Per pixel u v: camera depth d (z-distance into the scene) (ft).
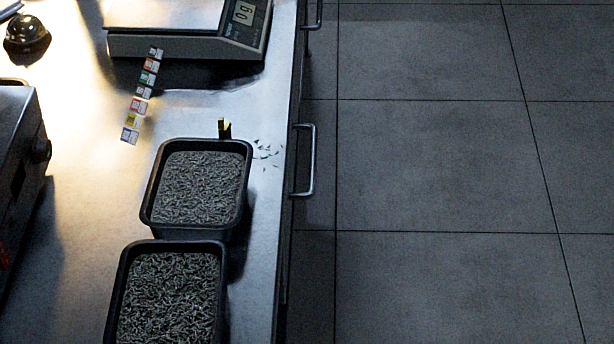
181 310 3.622
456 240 8.191
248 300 3.824
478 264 7.965
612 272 7.877
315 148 5.130
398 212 8.475
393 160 9.043
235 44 5.069
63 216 4.223
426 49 10.541
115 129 4.713
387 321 7.493
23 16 5.244
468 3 11.310
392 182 8.794
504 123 9.474
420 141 9.265
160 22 5.066
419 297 7.686
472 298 7.671
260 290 3.865
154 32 5.094
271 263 3.983
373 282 7.819
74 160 4.528
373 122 9.511
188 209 4.083
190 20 5.078
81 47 5.302
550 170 8.903
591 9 11.171
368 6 11.281
